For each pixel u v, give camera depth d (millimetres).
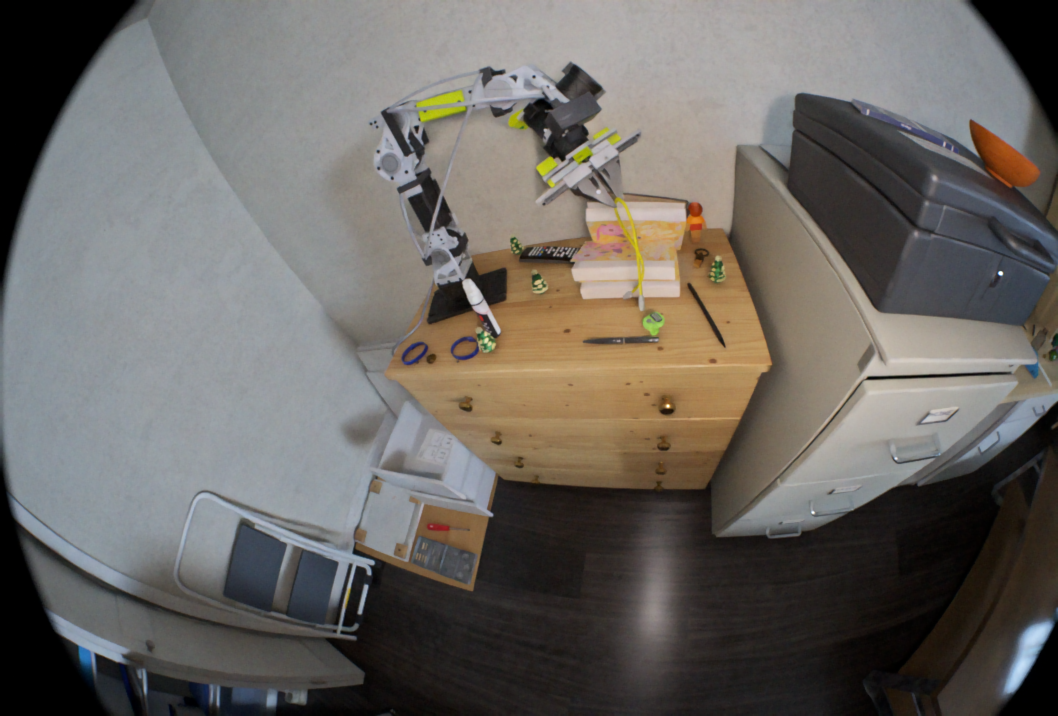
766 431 546
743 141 521
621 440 791
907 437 280
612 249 621
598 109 338
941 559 519
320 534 1131
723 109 477
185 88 297
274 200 767
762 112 452
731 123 497
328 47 391
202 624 464
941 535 571
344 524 1274
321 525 1147
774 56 340
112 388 342
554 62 466
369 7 328
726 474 862
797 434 404
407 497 1371
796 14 239
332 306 1218
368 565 1221
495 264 839
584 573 1035
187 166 484
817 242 305
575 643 887
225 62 306
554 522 1177
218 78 339
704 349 513
